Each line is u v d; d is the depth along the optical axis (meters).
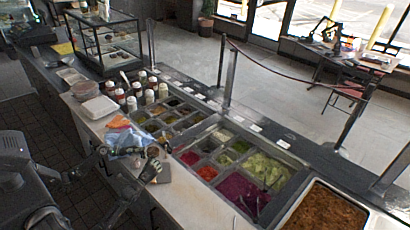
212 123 1.786
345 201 1.309
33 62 2.478
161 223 1.475
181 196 1.244
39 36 2.834
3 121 3.082
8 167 0.760
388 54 3.930
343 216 1.217
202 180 1.353
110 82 2.102
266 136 1.670
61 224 0.826
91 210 2.138
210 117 1.844
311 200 1.314
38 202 0.846
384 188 1.279
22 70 4.246
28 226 0.816
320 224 1.170
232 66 1.708
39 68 2.375
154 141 1.596
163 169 1.371
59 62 2.450
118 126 1.671
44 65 2.362
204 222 1.133
